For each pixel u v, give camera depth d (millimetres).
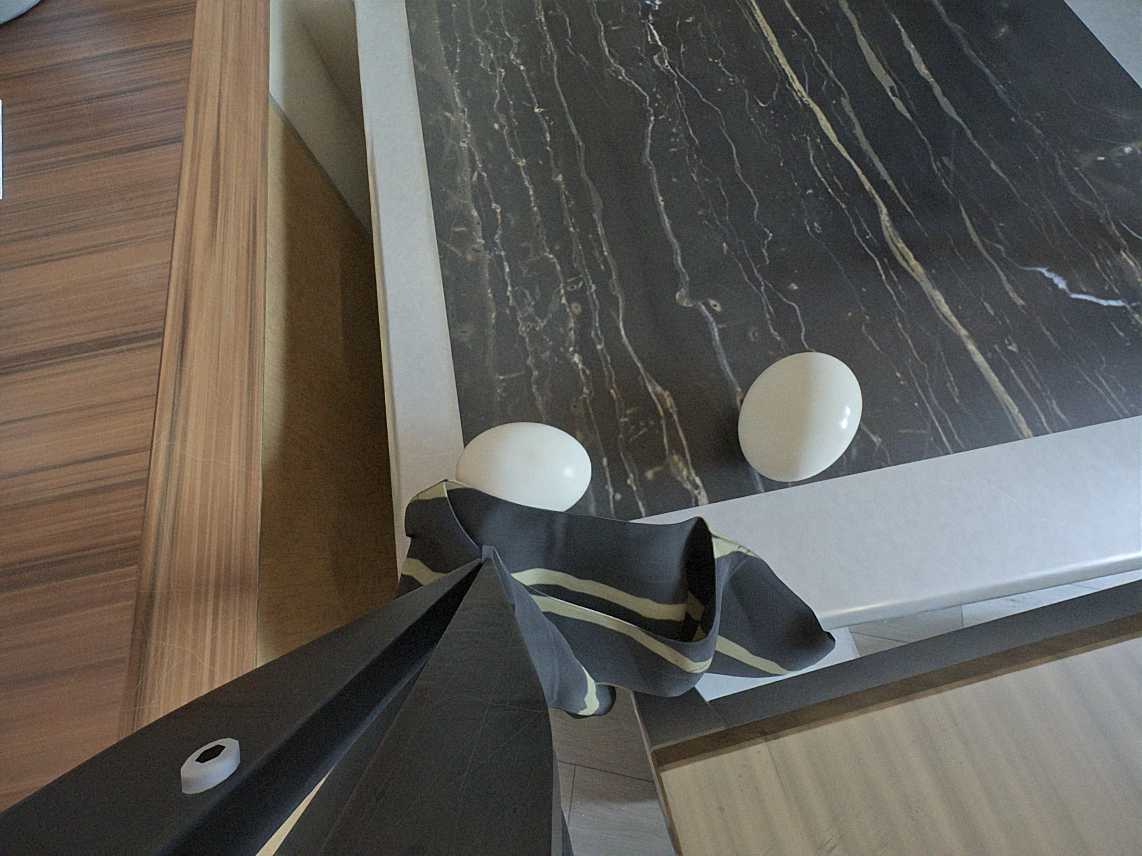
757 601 150
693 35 250
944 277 192
